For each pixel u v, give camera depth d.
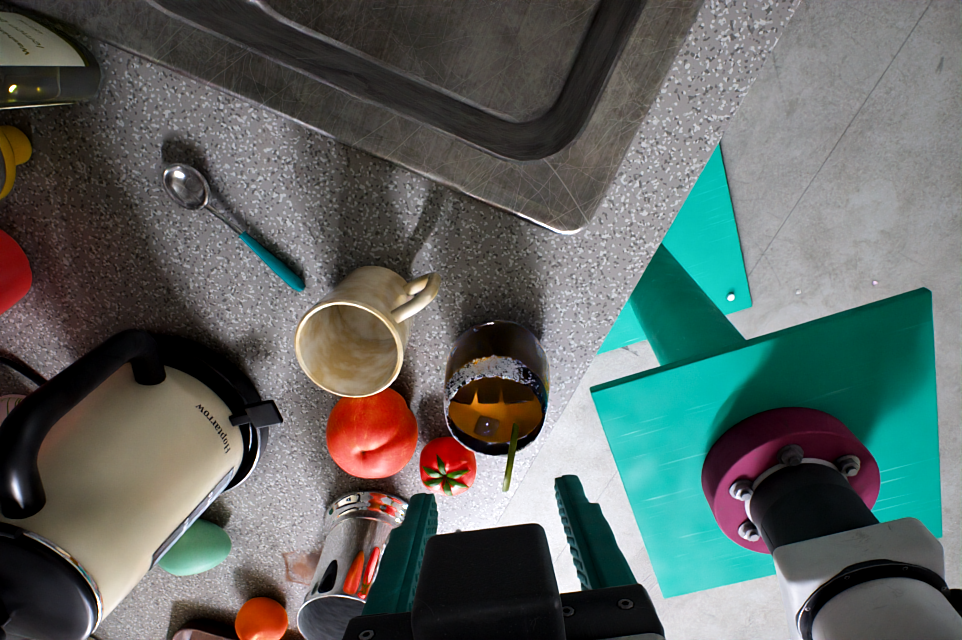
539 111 0.567
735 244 1.350
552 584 0.116
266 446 0.562
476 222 0.450
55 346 0.521
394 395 0.490
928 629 0.382
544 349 0.498
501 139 0.485
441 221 0.451
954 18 1.130
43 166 0.445
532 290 0.474
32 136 0.435
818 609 0.442
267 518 0.606
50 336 0.517
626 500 1.736
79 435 0.402
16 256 0.467
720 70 0.393
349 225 0.456
